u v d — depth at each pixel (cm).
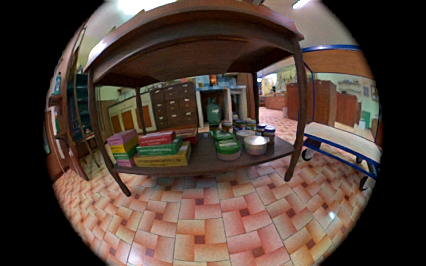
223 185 49.2
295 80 384.2
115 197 30.6
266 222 23.2
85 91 61.7
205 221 28.7
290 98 169.4
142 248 10.1
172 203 37.5
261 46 34.2
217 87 159.2
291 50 21.2
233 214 30.9
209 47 26.4
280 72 493.0
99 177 41.1
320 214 12.3
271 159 33.9
